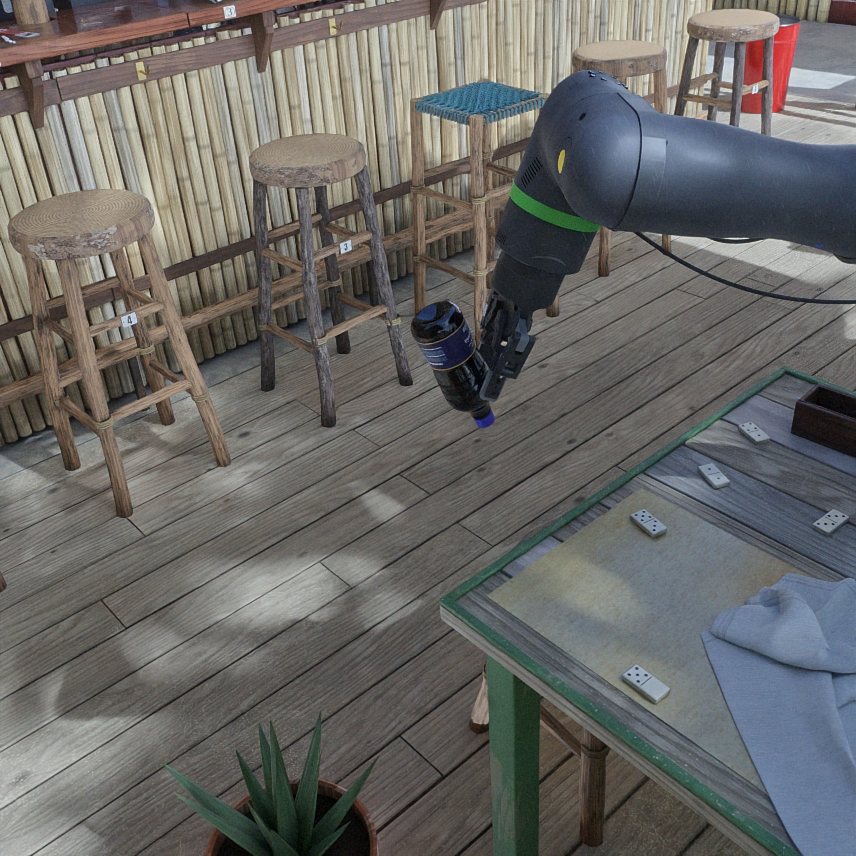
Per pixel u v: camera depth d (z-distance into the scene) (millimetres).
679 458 1517
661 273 3777
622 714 1111
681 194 825
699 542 1348
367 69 3331
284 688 2128
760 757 1047
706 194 827
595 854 1757
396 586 2379
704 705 1113
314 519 2621
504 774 1435
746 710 1100
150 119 2878
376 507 2648
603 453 2795
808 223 858
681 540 1353
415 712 2051
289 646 2232
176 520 2658
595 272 3819
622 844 1770
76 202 2502
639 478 1480
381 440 2920
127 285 2724
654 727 1093
